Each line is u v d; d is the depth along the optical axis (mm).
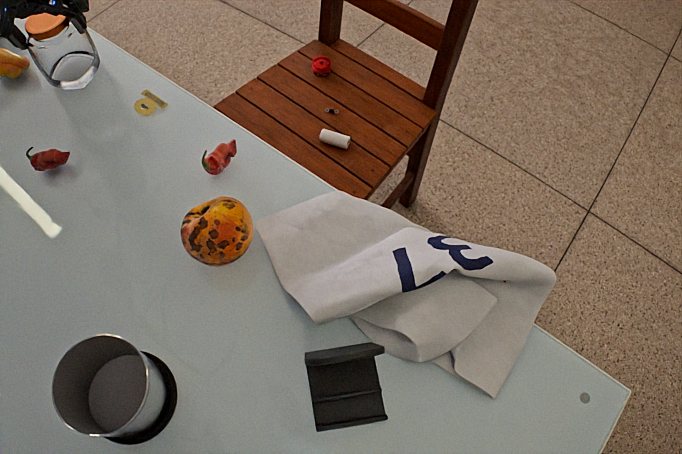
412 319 451
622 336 1258
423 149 1167
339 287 459
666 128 1613
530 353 488
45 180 579
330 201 552
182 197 569
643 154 1553
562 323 1276
